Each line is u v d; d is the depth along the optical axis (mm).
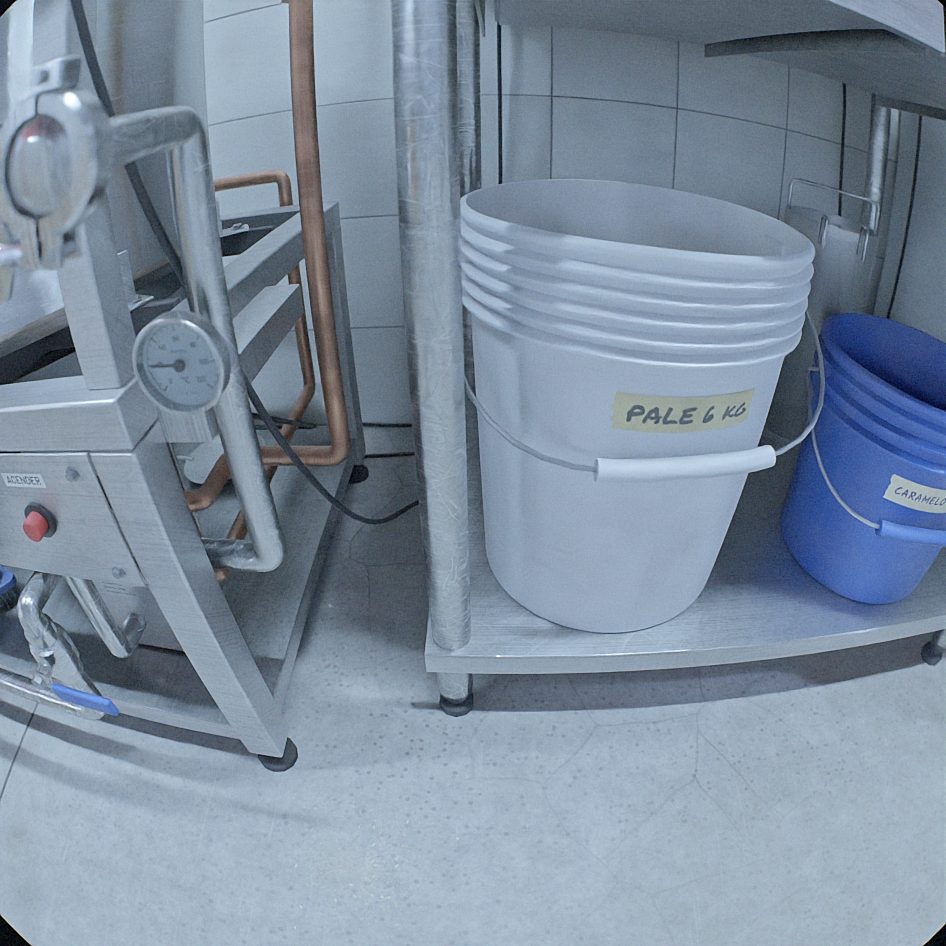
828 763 525
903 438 438
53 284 363
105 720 578
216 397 296
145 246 433
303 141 409
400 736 603
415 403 401
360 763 573
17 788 462
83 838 437
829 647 545
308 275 482
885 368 621
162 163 421
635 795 533
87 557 368
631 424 409
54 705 448
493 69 741
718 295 345
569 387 411
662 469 401
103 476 323
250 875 447
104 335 282
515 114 785
